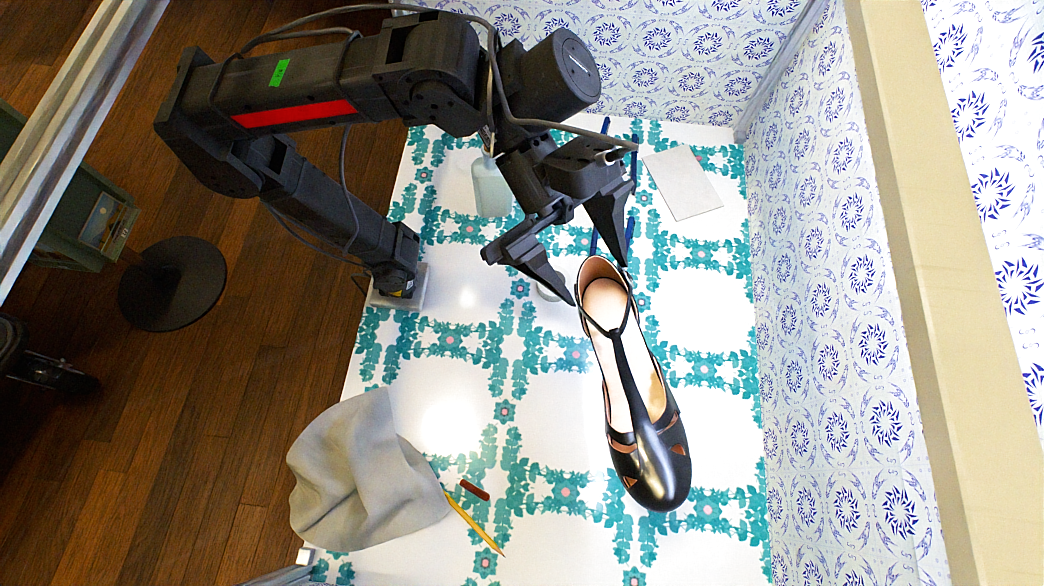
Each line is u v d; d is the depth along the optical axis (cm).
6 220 24.8
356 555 68.9
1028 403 20.2
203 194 174.7
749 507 71.9
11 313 157.1
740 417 76.8
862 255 56.8
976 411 20.1
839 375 58.6
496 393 77.7
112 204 125.5
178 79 42.9
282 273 163.5
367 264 70.1
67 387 134.8
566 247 87.6
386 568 68.4
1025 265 37.6
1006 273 39.0
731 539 70.3
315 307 159.1
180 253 162.5
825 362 61.7
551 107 39.0
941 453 20.1
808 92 73.4
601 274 53.1
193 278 158.9
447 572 68.3
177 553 132.2
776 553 68.1
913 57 27.5
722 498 72.3
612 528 70.6
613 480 73.1
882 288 52.9
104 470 139.9
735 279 85.7
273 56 41.8
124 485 138.4
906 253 23.3
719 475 73.5
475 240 87.9
